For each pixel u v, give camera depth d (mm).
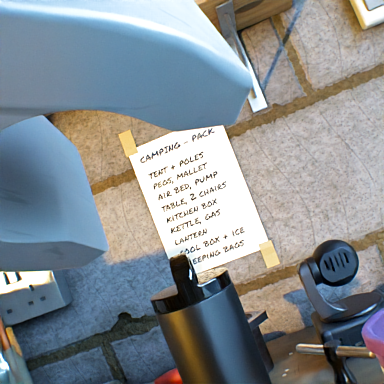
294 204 700
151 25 109
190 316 389
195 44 120
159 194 725
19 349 767
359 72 682
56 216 162
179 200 721
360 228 687
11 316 729
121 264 739
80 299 750
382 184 681
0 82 101
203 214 716
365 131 683
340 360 439
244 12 637
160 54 114
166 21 116
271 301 707
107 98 116
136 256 735
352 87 684
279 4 656
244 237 708
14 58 98
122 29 104
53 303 718
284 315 705
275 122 701
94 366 749
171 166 722
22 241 145
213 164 713
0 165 162
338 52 686
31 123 191
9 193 156
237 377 389
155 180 726
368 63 680
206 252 717
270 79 701
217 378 388
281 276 704
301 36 693
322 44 689
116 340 743
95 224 184
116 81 113
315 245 697
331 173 691
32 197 161
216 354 388
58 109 112
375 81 679
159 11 119
